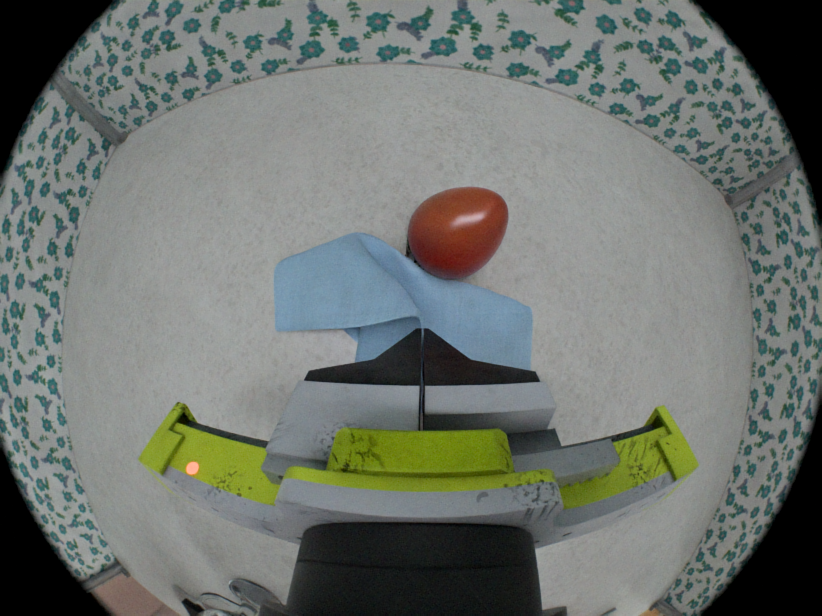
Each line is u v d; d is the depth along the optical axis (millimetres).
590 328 198
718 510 135
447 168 217
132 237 212
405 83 235
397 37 199
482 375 86
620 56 136
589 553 164
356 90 233
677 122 175
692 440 178
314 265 180
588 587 153
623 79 167
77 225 206
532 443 68
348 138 222
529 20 143
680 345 195
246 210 212
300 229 209
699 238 215
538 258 206
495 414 69
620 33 103
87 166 184
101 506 151
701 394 186
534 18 138
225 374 193
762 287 165
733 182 182
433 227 153
